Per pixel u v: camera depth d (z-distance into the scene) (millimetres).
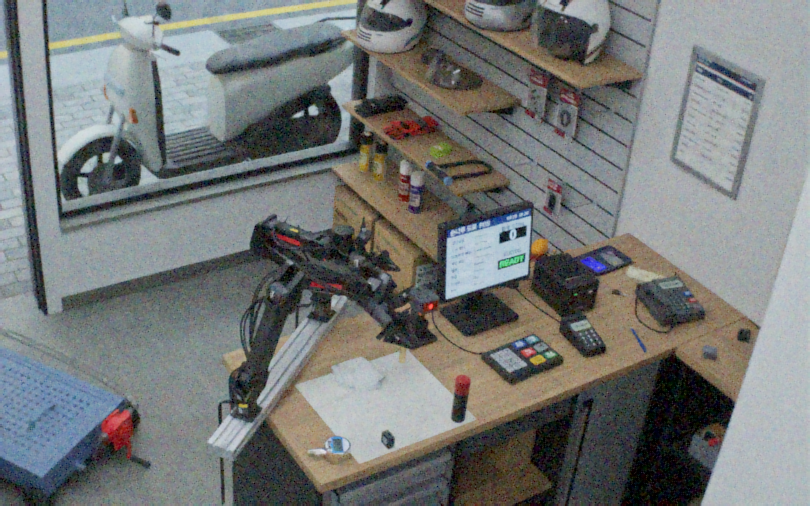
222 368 4599
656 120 3770
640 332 3467
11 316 4782
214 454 4130
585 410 3350
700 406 3609
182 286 5112
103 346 4656
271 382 3043
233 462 3388
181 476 4007
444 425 2999
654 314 3535
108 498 3865
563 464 3461
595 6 3647
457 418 3000
